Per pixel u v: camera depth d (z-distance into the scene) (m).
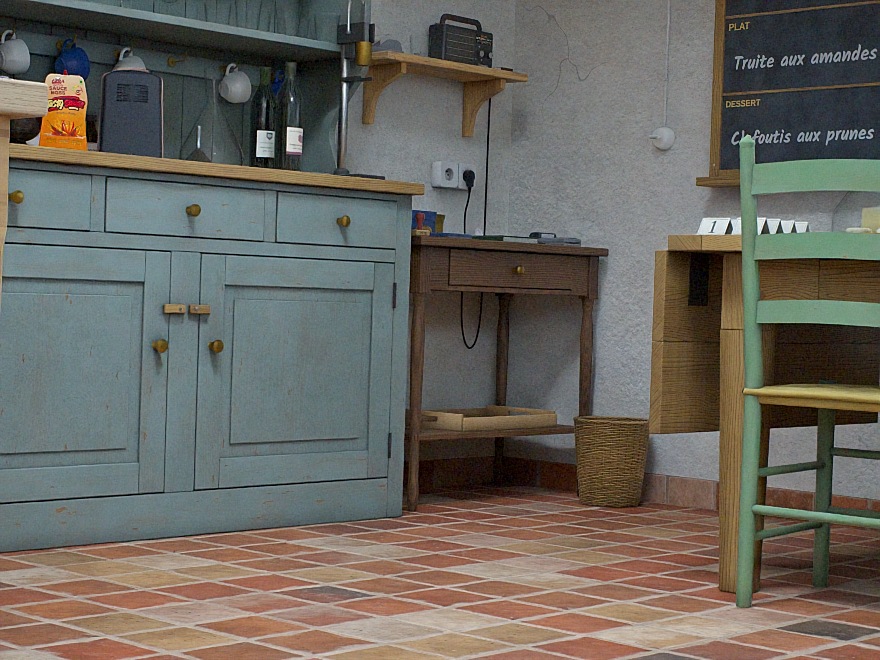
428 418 5.511
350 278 4.726
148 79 4.386
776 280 3.692
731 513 3.772
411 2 5.543
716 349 3.957
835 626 3.421
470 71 5.461
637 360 5.512
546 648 3.108
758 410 3.594
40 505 4.064
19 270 4.000
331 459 4.701
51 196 4.049
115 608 3.366
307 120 5.125
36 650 2.953
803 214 5.096
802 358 4.206
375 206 4.777
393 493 4.871
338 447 4.728
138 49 4.743
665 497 5.427
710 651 3.130
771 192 3.513
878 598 3.774
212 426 4.411
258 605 3.440
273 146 4.783
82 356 4.133
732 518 3.770
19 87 2.190
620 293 5.562
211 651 2.989
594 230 5.637
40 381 4.054
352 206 4.717
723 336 3.781
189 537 4.354
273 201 4.526
